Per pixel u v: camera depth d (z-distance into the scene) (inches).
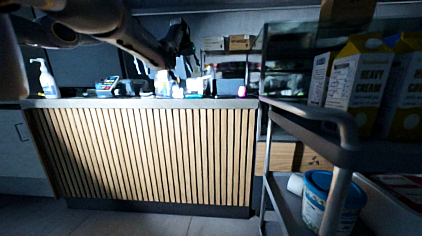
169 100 30.16
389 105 11.74
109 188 39.97
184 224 37.89
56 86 33.51
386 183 18.82
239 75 133.26
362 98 11.43
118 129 34.91
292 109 10.80
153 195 39.90
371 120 11.87
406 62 10.63
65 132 35.93
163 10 111.91
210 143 33.74
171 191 38.38
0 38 7.33
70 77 78.03
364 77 11.01
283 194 23.43
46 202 45.52
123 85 45.09
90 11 7.65
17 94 8.65
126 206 41.44
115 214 41.03
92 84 90.65
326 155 10.08
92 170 38.48
